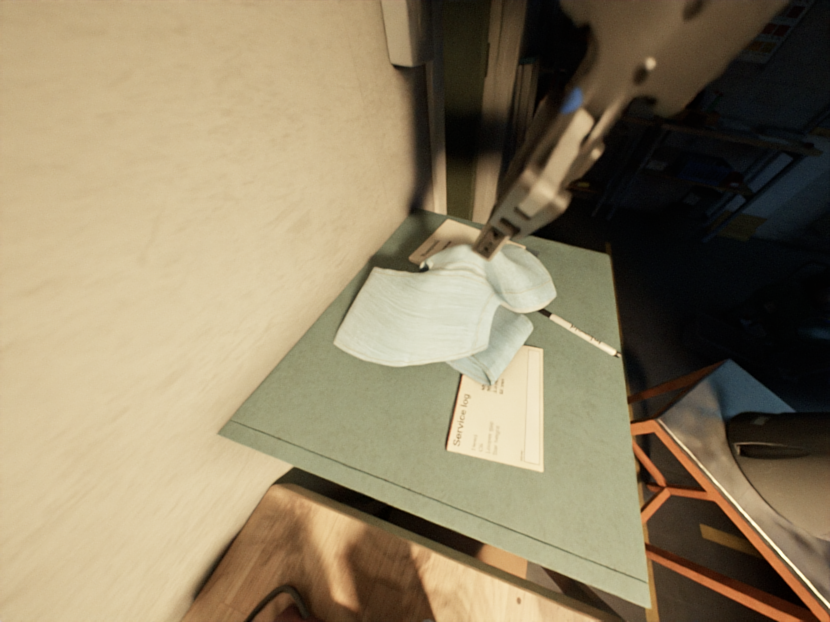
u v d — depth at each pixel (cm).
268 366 25.4
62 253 11.9
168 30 13.1
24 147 10.3
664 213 237.0
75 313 12.8
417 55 29.9
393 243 40.6
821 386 146.5
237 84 16.5
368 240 36.2
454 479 21.3
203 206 16.6
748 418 50.6
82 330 13.1
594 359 30.0
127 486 16.9
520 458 22.4
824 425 40.2
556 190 9.3
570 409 26.0
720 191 229.4
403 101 34.8
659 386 81.6
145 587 20.0
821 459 38.3
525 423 24.3
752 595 47.6
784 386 144.2
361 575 26.6
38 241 11.2
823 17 145.6
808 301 133.9
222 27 15.0
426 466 21.7
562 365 29.1
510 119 129.4
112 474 16.0
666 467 112.0
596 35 8.0
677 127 171.6
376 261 37.5
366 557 27.4
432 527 77.8
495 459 22.1
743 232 239.7
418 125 40.7
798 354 160.3
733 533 99.2
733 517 44.7
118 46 11.8
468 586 26.7
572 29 170.1
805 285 137.1
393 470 21.3
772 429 45.3
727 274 208.1
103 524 16.3
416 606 25.6
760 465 44.3
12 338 11.3
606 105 8.3
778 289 146.9
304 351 27.4
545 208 9.7
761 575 92.1
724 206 235.3
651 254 216.7
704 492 81.1
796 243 245.4
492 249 17.6
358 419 23.6
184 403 18.9
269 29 17.3
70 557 15.2
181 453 19.7
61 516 14.3
